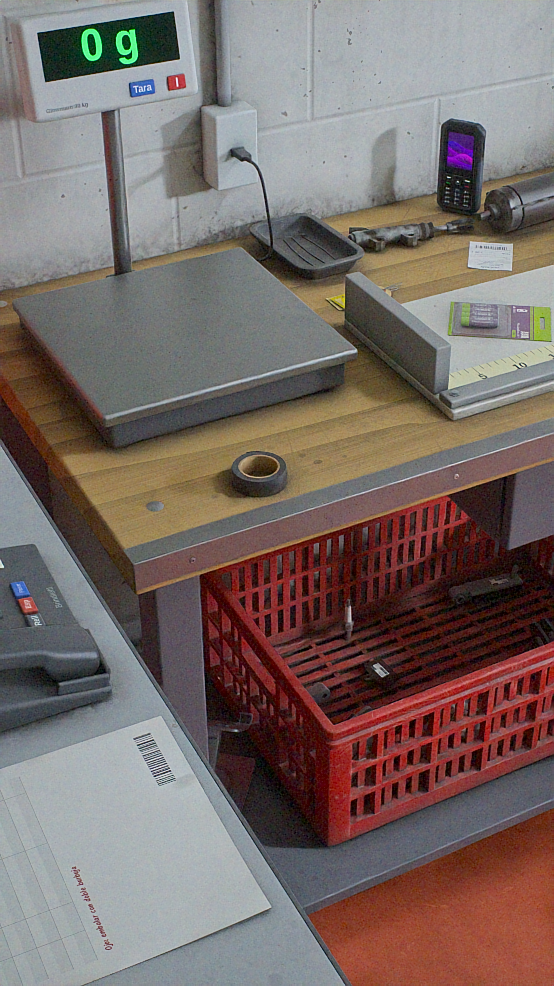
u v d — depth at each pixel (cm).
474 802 192.9
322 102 184.3
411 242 184.5
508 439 147.4
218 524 135.5
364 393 155.3
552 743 197.5
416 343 152.9
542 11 193.0
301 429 149.4
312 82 182.0
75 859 99.5
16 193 170.9
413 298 173.7
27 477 185.8
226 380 147.0
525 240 187.1
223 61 172.5
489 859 209.9
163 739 109.1
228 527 135.1
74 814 103.0
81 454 145.8
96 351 152.3
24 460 184.2
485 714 186.8
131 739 109.2
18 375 159.2
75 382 147.3
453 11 186.4
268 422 150.6
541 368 155.2
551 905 202.9
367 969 194.3
